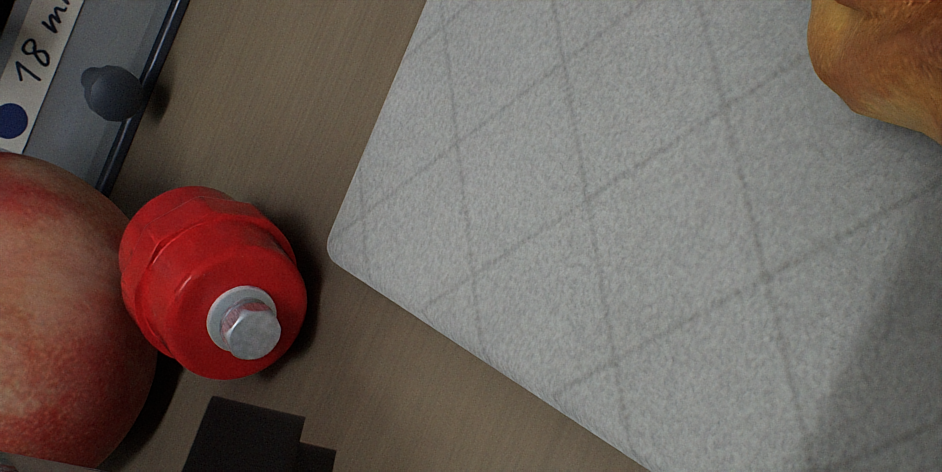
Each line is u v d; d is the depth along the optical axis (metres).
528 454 0.250
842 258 0.194
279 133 0.358
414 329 0.288
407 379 0.285
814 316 0.195
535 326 0.240
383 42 0.330
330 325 0.313
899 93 0.157
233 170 0.372
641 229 0.227
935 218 0.184
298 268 0.331
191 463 0.065
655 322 0.218
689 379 0.210
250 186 0.362
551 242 0.243
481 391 0.266
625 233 0.229
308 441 0.307
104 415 0.340
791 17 0.214
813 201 0.201
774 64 0.214
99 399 0.336
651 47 0.237
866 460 0.182
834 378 0.189
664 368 0.214
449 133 0.277
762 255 0.205
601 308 0.229
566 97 0.252
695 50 0.229
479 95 0.273
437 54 0.289
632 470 0.230
